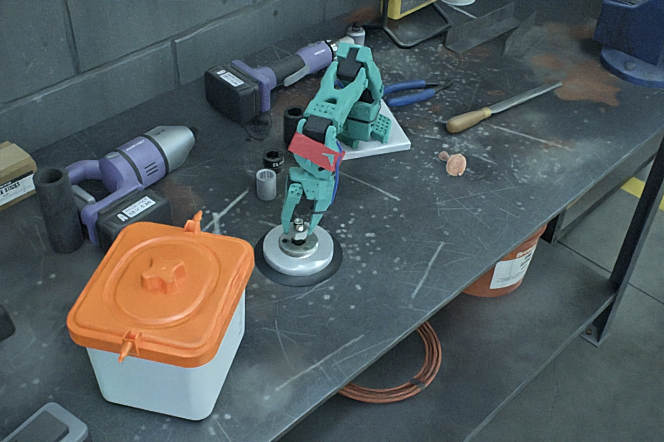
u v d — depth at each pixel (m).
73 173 1.284
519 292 2.169
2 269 1.194
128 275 0.974
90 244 1.241
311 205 1.329
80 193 1.254
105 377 0.981
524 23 1.744
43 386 1.042
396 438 1.816
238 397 1.041
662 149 1.921
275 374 1.070
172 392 0.970
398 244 1.267
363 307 1.165
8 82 1.313
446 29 1.781
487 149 1.463
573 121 1.541
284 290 1.184
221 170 1.389
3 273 1.188
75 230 1.208
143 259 0.995
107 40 1.410
